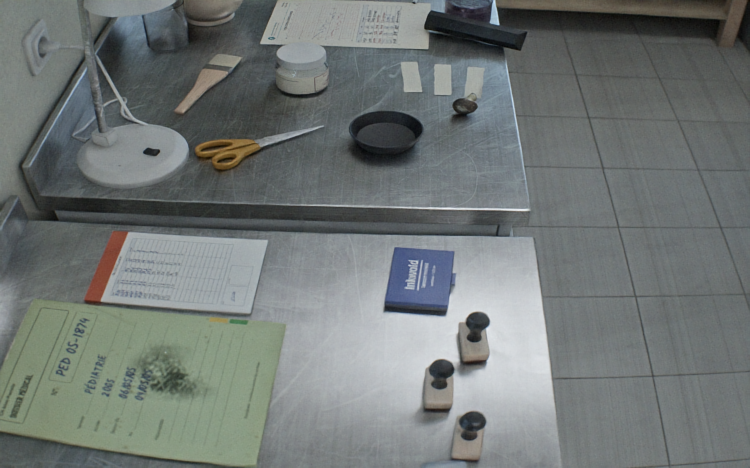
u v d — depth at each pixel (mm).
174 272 1100
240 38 1629
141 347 985
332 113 1424
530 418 925
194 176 1278
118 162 1267
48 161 1258
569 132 2821
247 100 1451
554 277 2263
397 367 988
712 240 2389
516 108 2930
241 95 1463
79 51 1433
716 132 2844
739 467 1725
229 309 1050
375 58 1574
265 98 1457
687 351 2038
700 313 2148
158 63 1548
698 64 3225
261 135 1368
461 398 950
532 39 3338
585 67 3172
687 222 2454
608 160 2699
